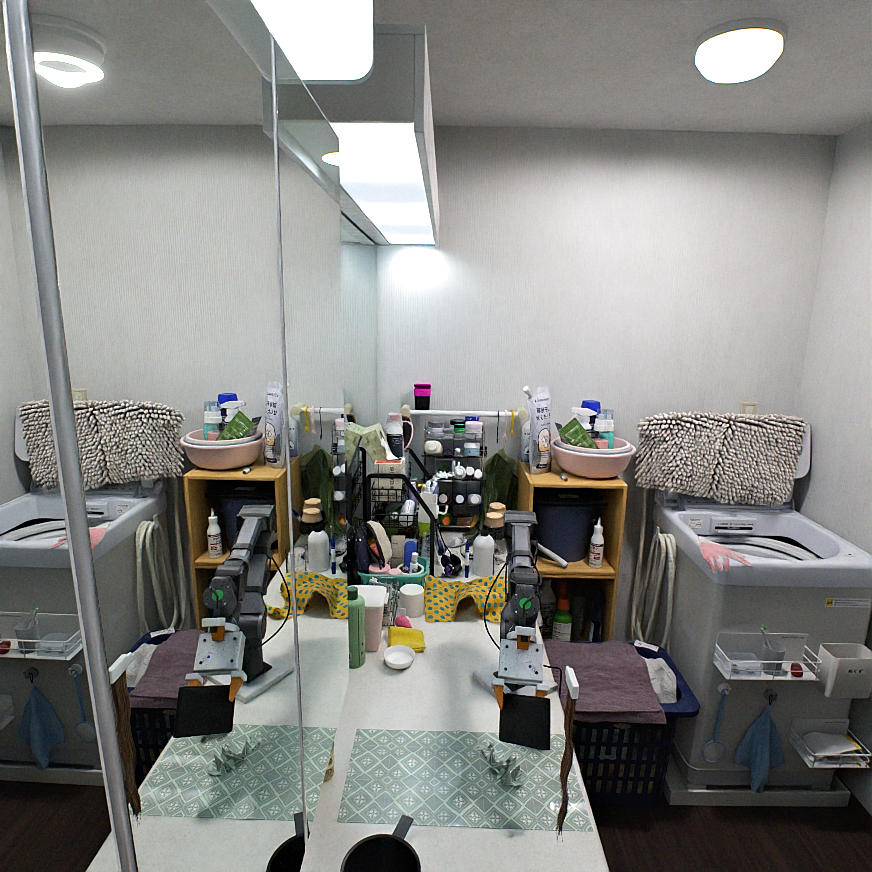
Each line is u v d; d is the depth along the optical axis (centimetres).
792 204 213.6
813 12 123.2
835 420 207.5
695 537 196.3
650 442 219.2
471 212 216.7
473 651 152.9
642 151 210.6
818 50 141.1
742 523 220.4
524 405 232.9
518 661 112.5
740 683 186.6
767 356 226.5
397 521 190.3
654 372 228.9
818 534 205.8
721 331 224.7
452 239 219.1
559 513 212.8
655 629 229.8
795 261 218.2
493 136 210.6
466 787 108.0
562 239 218.2
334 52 51.1
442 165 213.2
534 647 114.2
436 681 140.2
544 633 230.2
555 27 134.3
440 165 213.2
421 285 223.1
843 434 203.1
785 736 191.0
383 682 139.5
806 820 188.4
